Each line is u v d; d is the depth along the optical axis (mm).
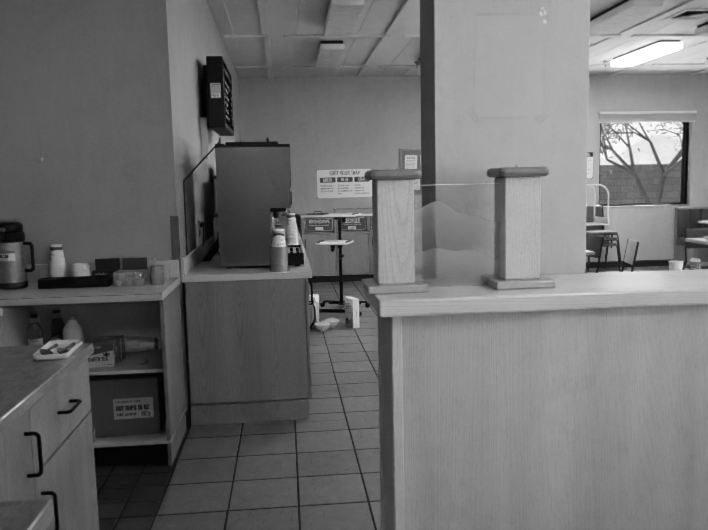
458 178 1949
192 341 4104
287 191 4333
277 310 4133
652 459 1767
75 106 3850
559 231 1995
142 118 3892
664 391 1749
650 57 8742
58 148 3866
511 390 1709
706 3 6489
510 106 1941
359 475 3396
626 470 1763
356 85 10395
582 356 1717
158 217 3961
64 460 2062
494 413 1711
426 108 2028
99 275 3831
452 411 1700
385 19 6838
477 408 1706
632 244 6627
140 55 3853
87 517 2272
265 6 6162
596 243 7213
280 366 4173
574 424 1735
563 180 1980
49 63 3812
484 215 1969
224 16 6577
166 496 3212
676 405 1757
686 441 1770
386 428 1820
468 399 1701
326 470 3464
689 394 1757
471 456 1718
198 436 3977
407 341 1669
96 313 3964
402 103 10492
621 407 1743
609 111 10818
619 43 8318
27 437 1780
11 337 3524
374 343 6194
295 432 4012
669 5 6533
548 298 1649
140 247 3970
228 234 4327
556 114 1956
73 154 3878
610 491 1765
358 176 10549
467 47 1911
